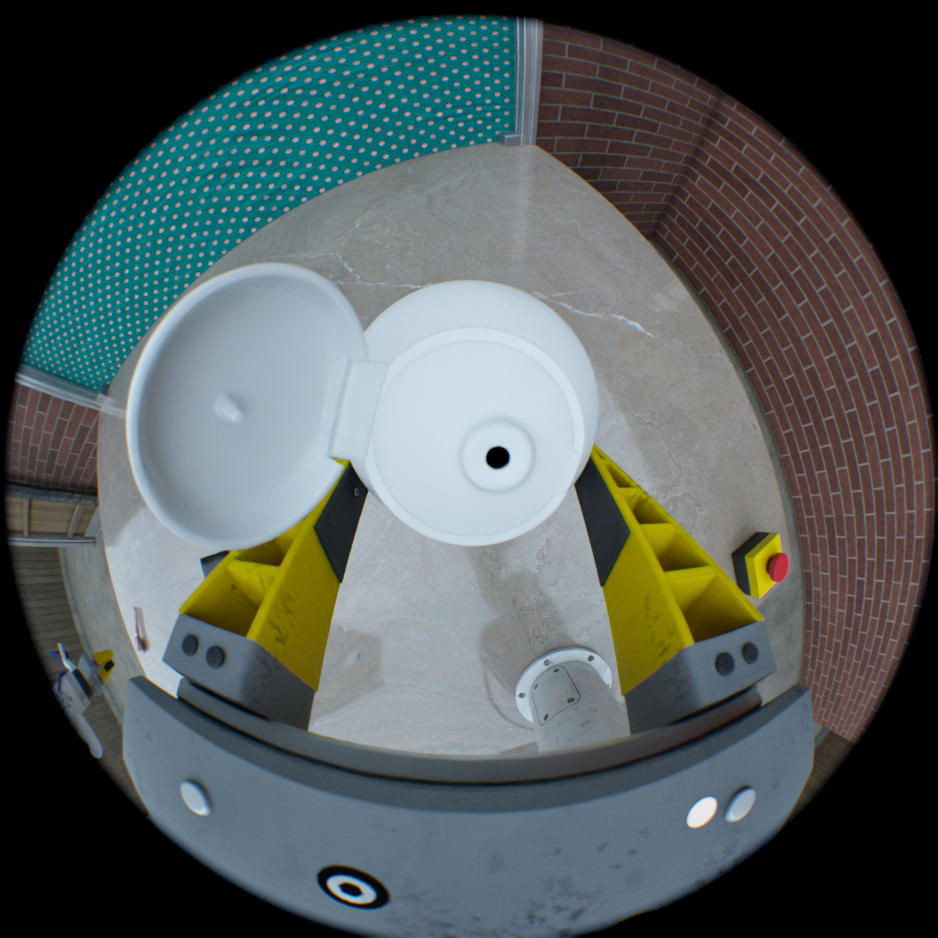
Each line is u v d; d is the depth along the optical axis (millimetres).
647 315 383
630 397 375
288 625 52
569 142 541
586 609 357
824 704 554
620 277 390
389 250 412
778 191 278
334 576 78
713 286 1011
